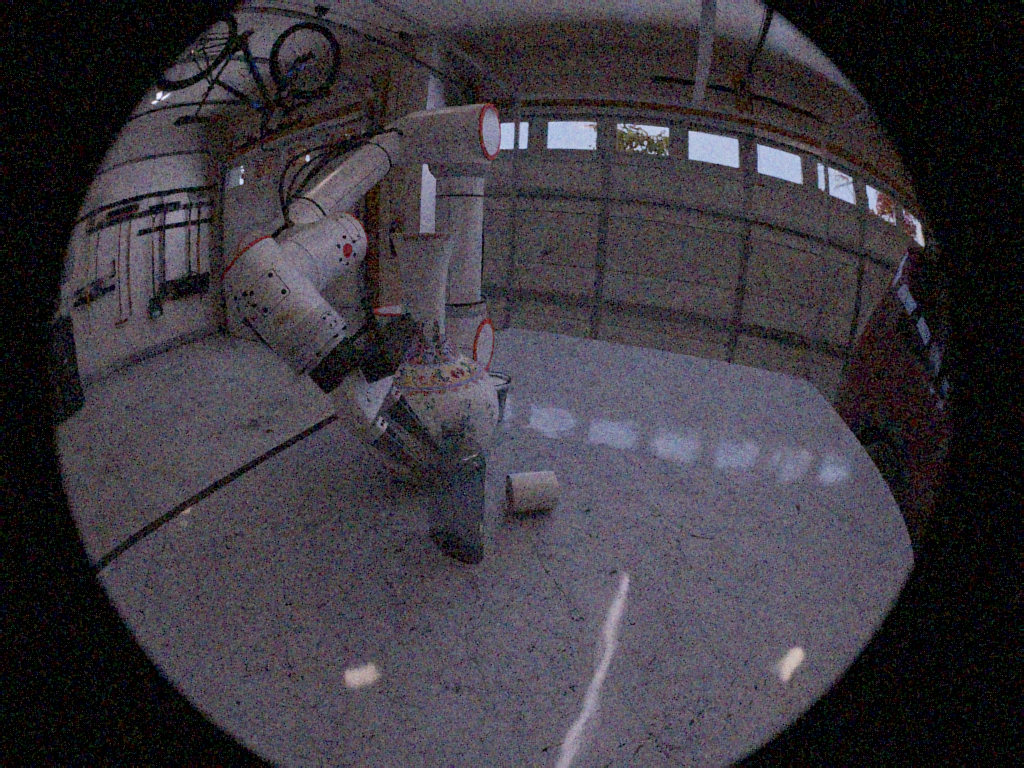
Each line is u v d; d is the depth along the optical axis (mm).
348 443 735
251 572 394
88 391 2444
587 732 244
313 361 377
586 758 212
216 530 447
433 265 544
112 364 2996
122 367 3175
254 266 333
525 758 217
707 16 480
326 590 398
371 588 415
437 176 668
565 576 456
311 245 391
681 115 2502
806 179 2224
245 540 446
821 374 2651
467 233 699
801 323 2628
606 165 2892
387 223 3238
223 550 414
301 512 528
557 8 1988
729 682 268
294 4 1400
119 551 311
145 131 2339
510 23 2318
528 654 343
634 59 2513
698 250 2833
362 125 2931
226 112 3312
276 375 3327
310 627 340
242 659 264
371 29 2243
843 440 772
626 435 823
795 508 548
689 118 2443
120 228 2636
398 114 2872
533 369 1198
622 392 1054
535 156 3086
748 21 1300
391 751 211
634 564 472
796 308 2613
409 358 572
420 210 3084
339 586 409
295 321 357
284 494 561
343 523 521
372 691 279
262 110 1699
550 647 352
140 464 1695
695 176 2644
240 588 363
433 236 516
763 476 655
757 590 393
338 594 396
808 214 2324
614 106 2728
